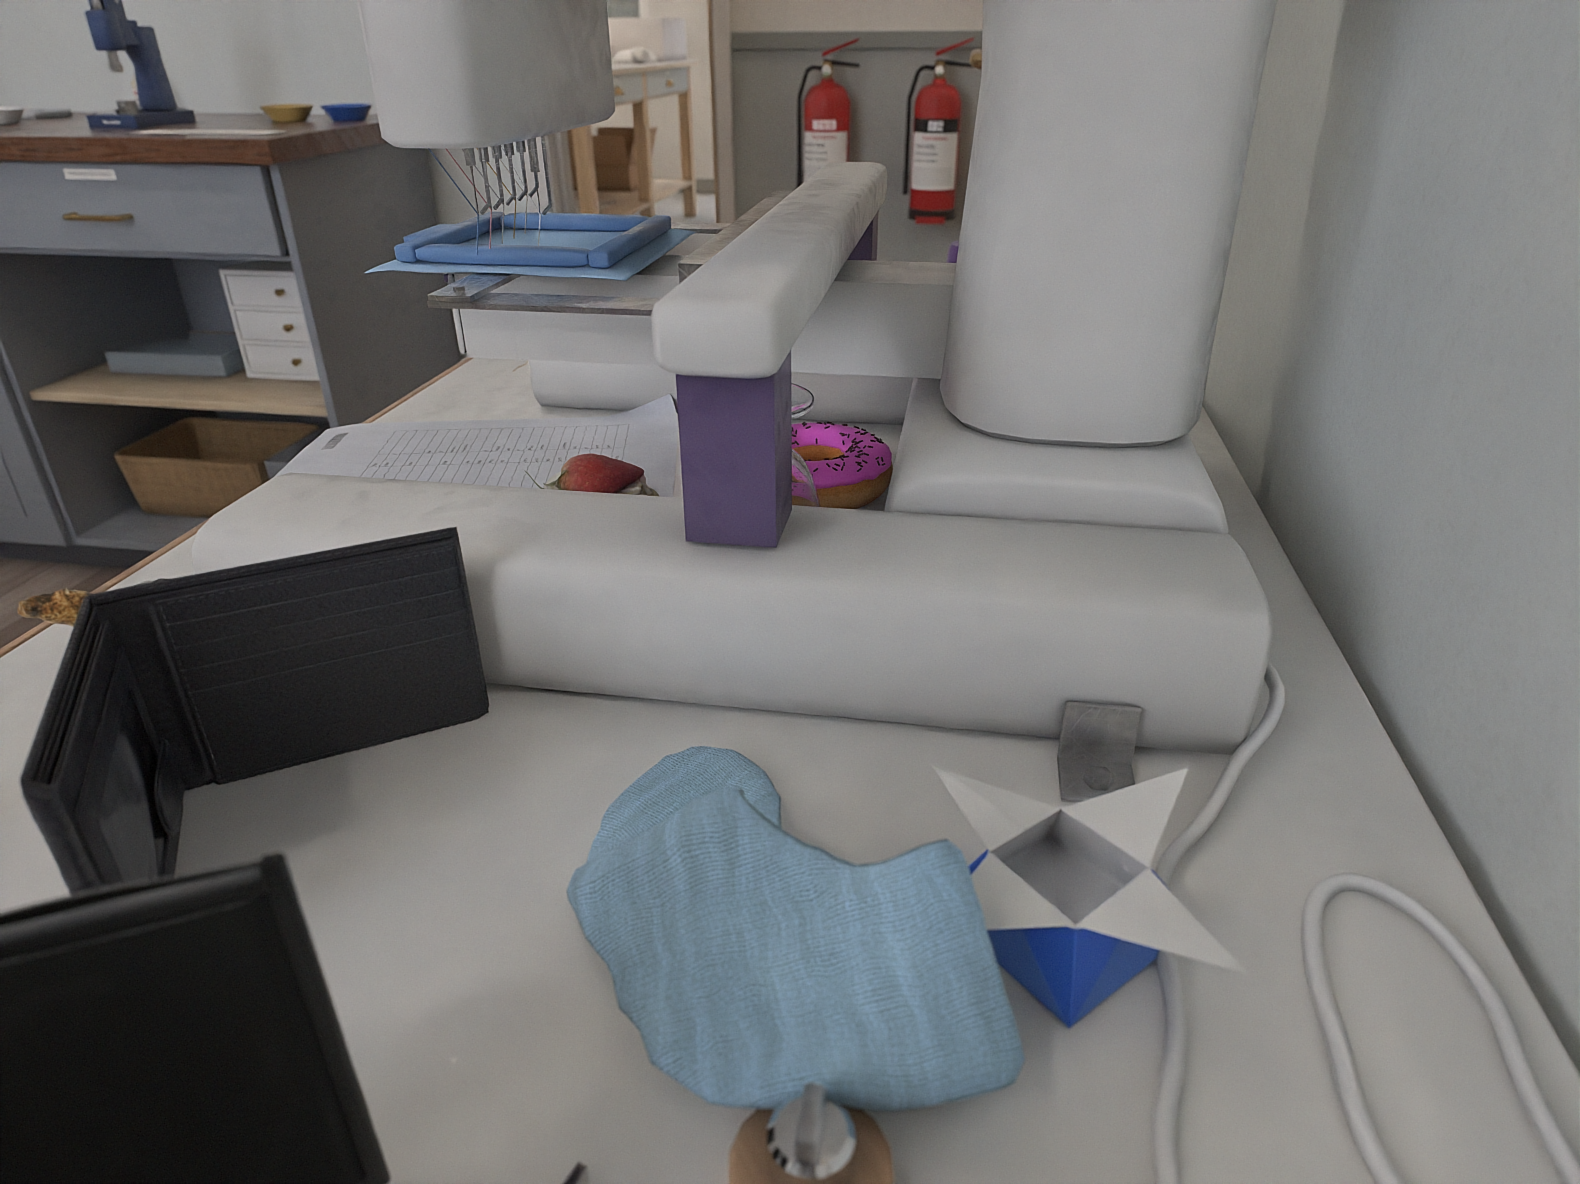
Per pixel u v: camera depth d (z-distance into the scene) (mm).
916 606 412
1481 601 401
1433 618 440
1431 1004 322
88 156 1741
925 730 449
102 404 2247
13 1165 225
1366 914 354
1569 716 340
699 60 7167
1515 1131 284
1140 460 487
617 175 6002
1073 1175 274
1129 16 427
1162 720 415
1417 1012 319
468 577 442
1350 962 336
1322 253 616
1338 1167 276
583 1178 269
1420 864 375
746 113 3289
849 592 417
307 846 387
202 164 1741
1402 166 509
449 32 430
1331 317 592
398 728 442
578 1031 315
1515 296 394
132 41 1876
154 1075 228
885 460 653
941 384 566
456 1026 316
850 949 297
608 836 378
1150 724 417
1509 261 401
